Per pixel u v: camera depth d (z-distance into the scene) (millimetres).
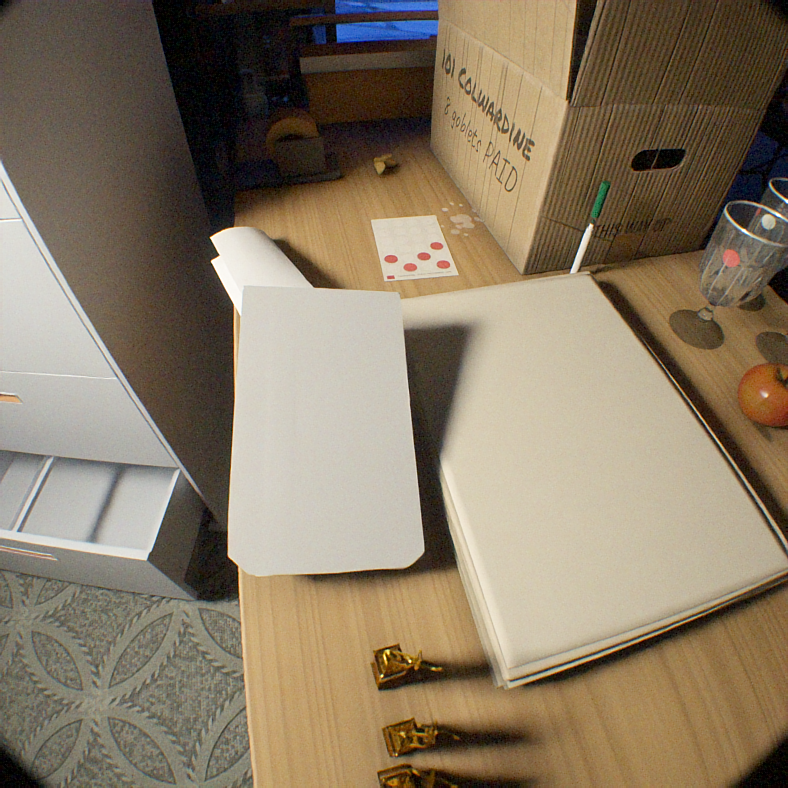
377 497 373
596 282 574
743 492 389
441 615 357
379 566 352
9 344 692
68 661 1031
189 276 946
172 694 1003
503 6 502
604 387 466
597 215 550
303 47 799
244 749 939
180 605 1137
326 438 385
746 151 551
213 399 1107
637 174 542
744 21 407
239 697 1008
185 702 994
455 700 318
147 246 779
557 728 304
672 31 409
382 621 354
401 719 310
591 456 414
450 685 325
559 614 328
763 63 452
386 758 294
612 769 285
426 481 431
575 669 330
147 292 791
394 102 874
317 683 325
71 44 526
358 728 306
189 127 3050
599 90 449
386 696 320
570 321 528
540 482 398
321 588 369
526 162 552
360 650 340
